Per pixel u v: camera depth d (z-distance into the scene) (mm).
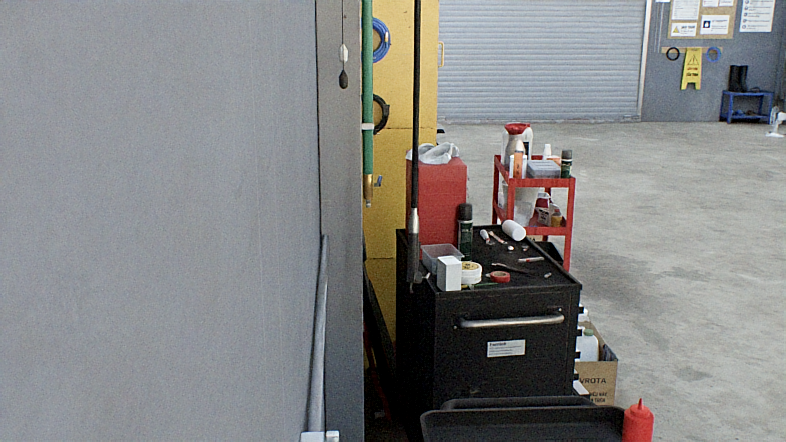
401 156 3443
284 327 714
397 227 3534
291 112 859
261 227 527
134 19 210
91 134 172
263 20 562
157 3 236
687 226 6233
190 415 277
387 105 3325
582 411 1760
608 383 3330
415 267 1574
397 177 3468
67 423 155
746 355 3978
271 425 576
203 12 316
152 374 223
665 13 11099
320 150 1787
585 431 1735
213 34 340
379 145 3422
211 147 330
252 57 488
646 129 10864
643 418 1481
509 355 2435
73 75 161
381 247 3556
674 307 4594
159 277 234
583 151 9281
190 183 283
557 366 2476
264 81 562
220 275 349
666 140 10024
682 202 6969
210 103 329
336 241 1851
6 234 128
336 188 1815
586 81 11239
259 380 500
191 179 285
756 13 11170
